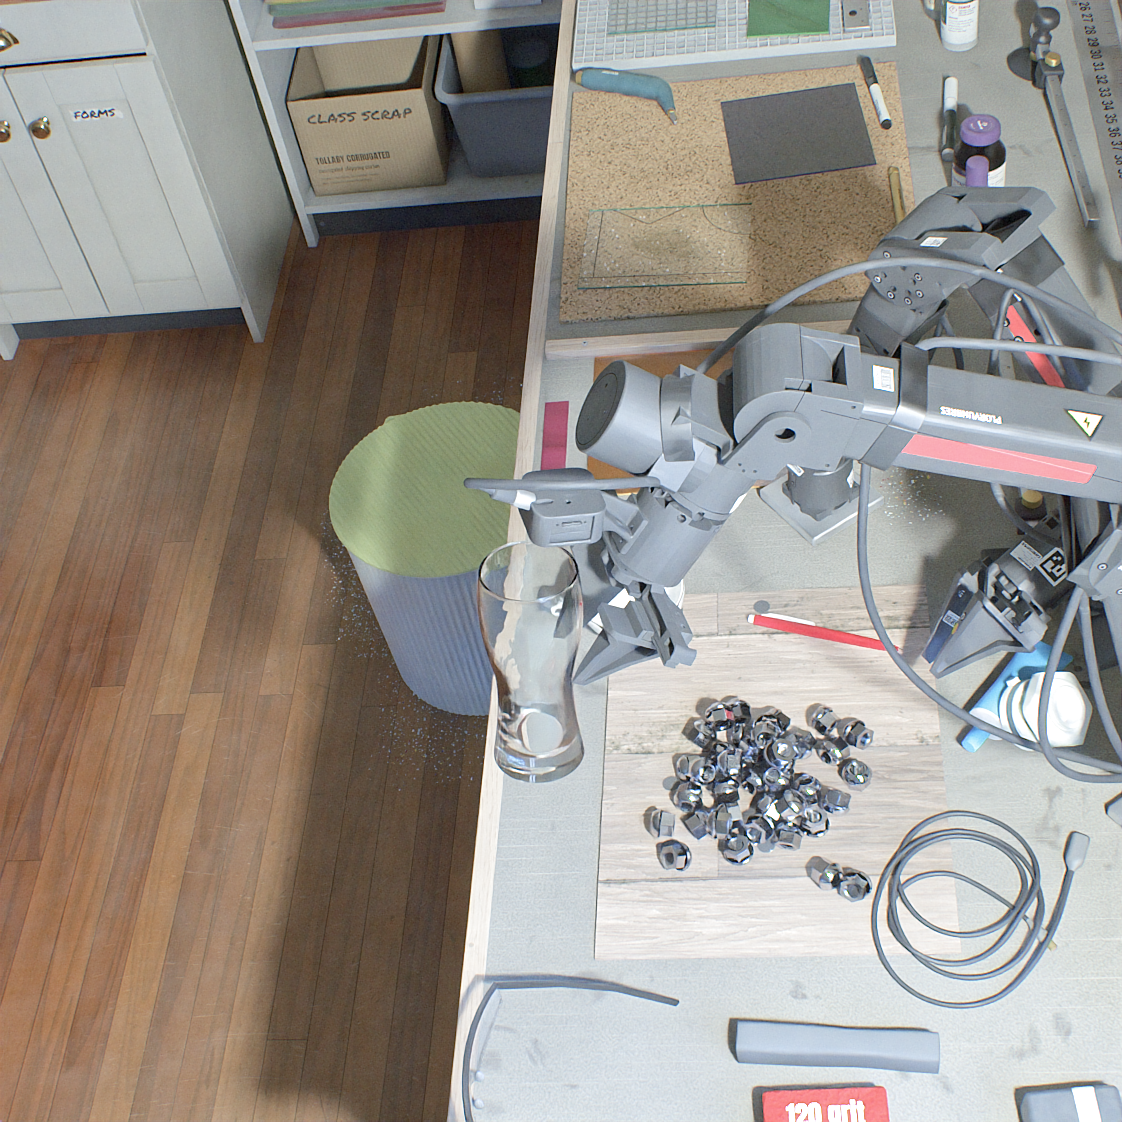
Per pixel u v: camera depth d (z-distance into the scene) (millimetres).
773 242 1939
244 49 3175
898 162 1998
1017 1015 1333
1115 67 2058
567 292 1933
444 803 2616
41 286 3258
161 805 2686
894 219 1935
